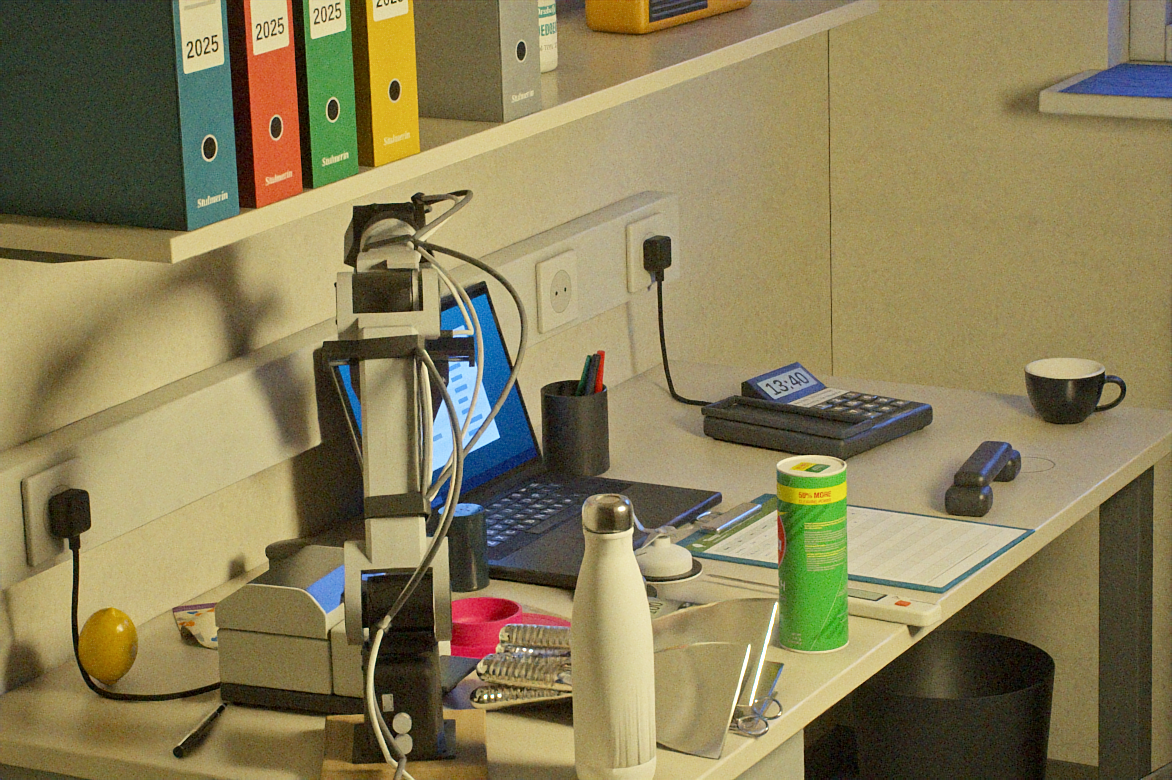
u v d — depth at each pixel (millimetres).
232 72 2951
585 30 3885
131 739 3077
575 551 3520
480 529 3445
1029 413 4039
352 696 3098
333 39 3056
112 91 2894
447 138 3268
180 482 3346
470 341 3379
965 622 4805
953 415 4042
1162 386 4574
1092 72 4488
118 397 3329
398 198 3746
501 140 3330
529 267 3914
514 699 3101
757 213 4546
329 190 3069
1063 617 4729
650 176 4265
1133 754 4079
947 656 4633
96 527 3233
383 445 2978
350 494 3719
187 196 2884
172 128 2872
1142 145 4504
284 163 3007
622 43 3787
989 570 3488
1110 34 4497
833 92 4702
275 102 2985
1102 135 4527
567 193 4081
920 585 3419
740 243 4510
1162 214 4514
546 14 3596
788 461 3244
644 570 3471
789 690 3143
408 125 3181
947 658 4633
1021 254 4625
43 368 3221
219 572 3512
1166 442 3934
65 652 3296
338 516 3702
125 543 3364
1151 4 4529
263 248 3524
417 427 2983
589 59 3690
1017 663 4589
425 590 2950
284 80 2995
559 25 3927
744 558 3522
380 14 3122
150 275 3356
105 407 3312
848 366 4794
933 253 4688
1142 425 3973
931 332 4719
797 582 3223
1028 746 4433
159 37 2855
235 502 3525
